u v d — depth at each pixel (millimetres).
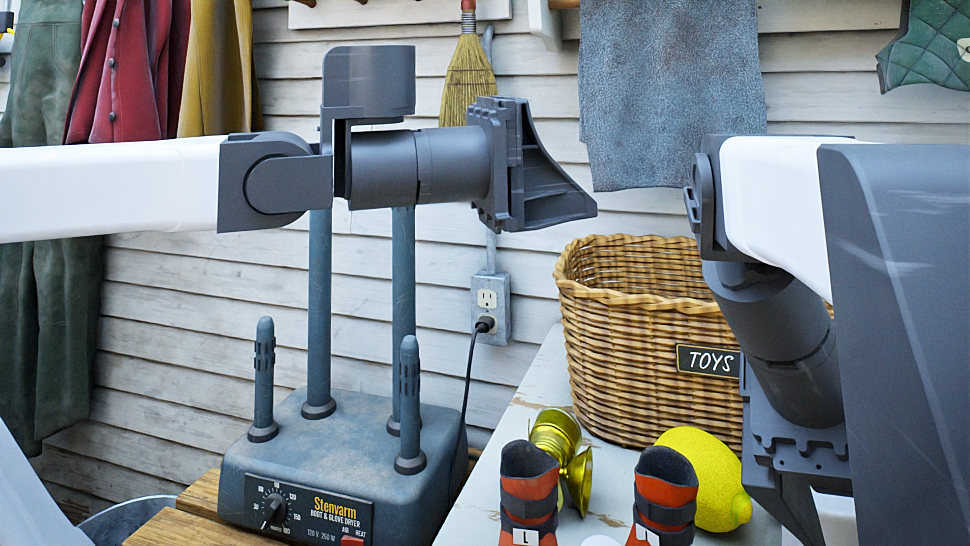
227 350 1233
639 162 867
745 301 333
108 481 1308
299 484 825
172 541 834
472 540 543
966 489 90
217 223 388
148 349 1302
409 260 947
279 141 404
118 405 1320
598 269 886
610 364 675
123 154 387
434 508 822
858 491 126
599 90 893
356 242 1155
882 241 112
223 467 868
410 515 778
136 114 1186
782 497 361
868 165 121
